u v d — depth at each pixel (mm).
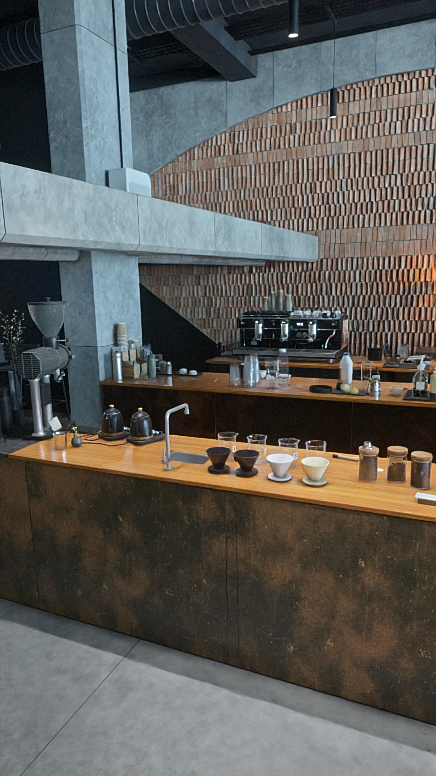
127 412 4480
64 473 2718
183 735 2148
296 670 2376
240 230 5327
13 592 3051
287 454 2424
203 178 8706
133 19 5112
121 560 2673
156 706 2297
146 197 3736
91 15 4141
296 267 8377
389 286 7855
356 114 7605
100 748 2098
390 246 7753
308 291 8359
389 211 7663
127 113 4649
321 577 2239
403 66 7200
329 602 2246
